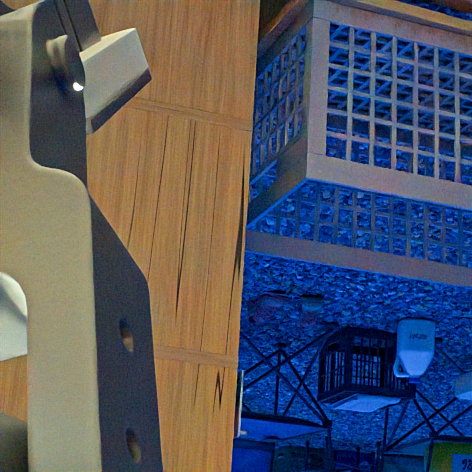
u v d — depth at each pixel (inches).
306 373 200.92
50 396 3.02
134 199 62.35
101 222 3.42
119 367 3.21
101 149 62.45
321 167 68.23
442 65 78.03
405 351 188.87
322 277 172.09
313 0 71.31
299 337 208.25
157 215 62.57
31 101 3.72
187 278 62.20
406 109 85.17
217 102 65.67
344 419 290.51
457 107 72.79
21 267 3.30
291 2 73.01
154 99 64.34
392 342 208.80
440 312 188.00
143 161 63.12
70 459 2.89
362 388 196.06
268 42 77.50
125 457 3.05
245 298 185.43
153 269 61.67
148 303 3.68
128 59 5.34
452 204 70.61
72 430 2.93
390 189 69.41
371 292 178.52
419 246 156.35
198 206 63.55
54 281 3.23
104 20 64.57
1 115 3.70
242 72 66.76
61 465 2.88
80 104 4.25
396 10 72.32
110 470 2.91
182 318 61.50
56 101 3.98
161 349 60.59
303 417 290.36
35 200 3.43
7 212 3.44
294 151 70.38
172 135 64.14
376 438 318.60
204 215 63.53
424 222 87.40
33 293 3.23
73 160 3.99
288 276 172.22
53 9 4.94
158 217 62.56
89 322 3.11
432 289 174.79
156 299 61.28
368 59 78.20
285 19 74.32
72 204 3.38
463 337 203.03
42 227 3.36
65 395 3.00
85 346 3.07
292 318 196.21
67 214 3.36
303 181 68.37
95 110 4.57
